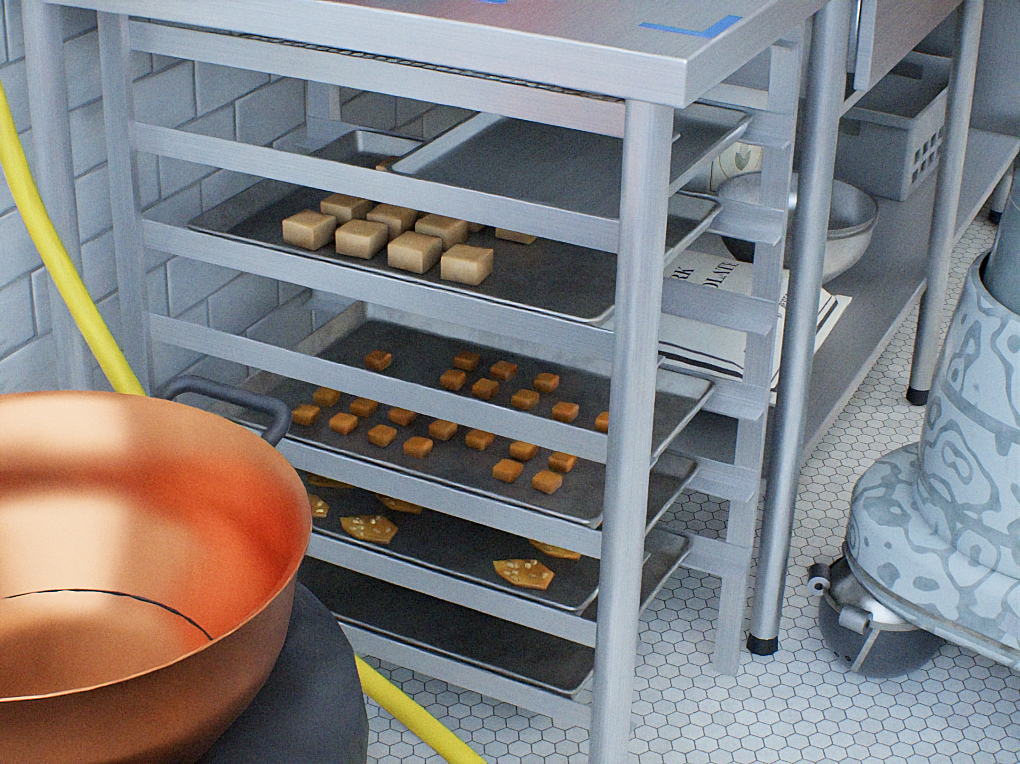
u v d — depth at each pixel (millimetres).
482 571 1756
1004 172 3033
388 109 2353
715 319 1817
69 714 983
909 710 1982
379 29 1351
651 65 1253
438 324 1999
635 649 1544
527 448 1743
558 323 1511
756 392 1853
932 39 3207
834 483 2444
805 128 1760
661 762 1897
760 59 1802
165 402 1294
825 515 2367
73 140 1763
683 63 1241
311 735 1165
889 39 1811
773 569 2009
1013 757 1902
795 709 1984
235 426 1264
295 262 1624
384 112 2345
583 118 1413
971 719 1966
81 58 1742
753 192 2596
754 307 1810
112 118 1641
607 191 1563
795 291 1841
